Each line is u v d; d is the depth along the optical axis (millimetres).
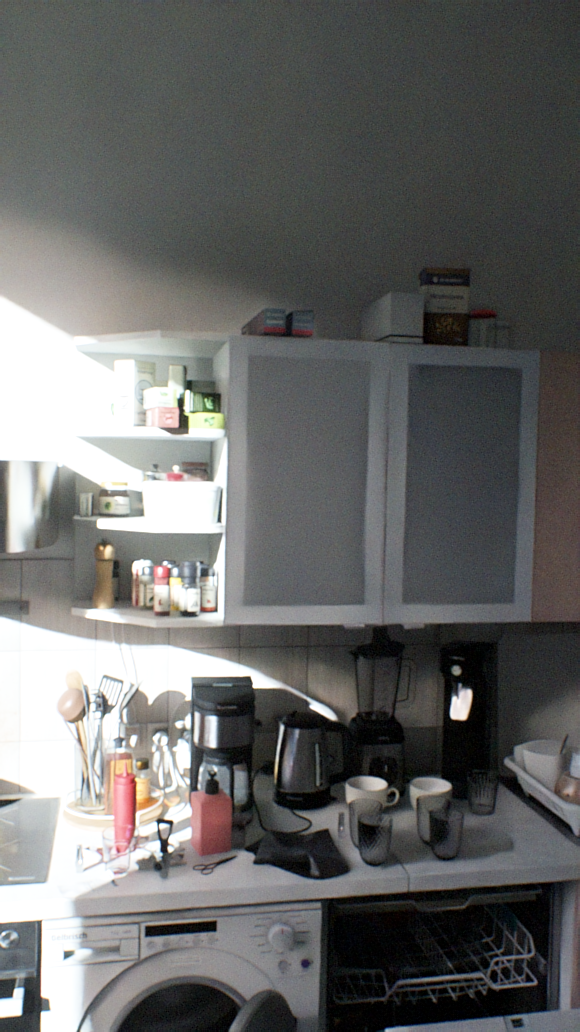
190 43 2442
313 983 1998
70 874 1976
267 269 2515
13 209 2375
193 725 2359
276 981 1981
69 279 2412
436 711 2677
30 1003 1880
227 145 2476
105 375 2420
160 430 2120
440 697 2676
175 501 2143
